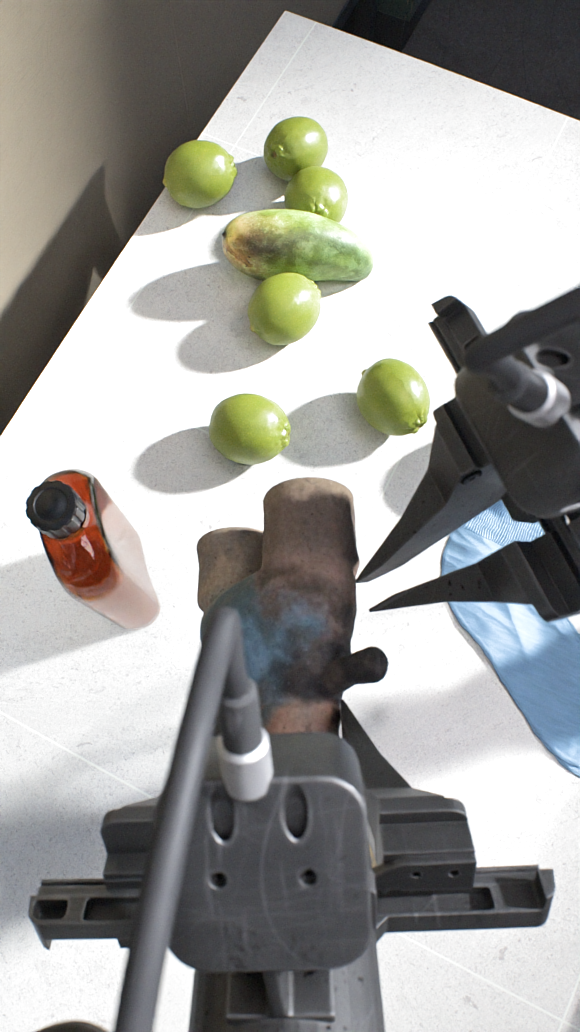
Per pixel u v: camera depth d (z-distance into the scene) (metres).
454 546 0.621
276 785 0.152
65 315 0.996
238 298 0.693
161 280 0.700
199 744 0.113
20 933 0.548
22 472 0.649
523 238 0.707
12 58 0.692
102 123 0.878
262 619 0.309
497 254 0.702
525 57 1.778
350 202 0.721
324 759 0.160
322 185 0.657
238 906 0.156
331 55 0.773
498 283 0.693
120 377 0.673
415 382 0.603
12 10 0.664
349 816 0.152
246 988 0.186
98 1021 0.531
